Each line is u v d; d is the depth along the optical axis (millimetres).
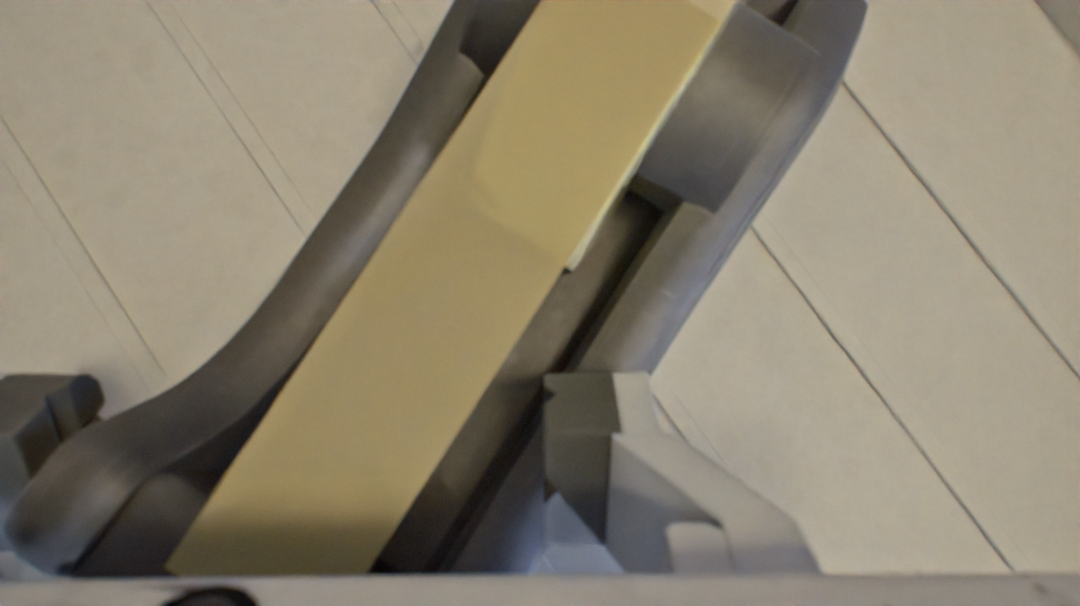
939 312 163
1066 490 158
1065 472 158
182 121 155
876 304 162
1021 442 159
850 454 154
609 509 96
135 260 148
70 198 149
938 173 170
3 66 153
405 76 162
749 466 152
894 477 154
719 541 73
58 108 153
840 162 168
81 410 103
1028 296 165
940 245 167
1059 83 179
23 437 91
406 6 165
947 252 166
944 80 176
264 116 157
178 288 148
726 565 70
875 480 154
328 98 159
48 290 145
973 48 178
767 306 159
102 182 150
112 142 152
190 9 160
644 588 59
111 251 148
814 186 166
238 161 154
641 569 92
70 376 102
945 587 59
